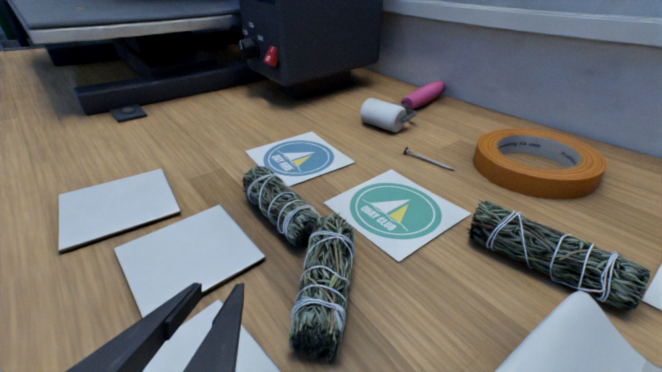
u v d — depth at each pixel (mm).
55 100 640
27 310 292
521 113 564
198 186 421
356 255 325
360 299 287
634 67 454
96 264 326
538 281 304
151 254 325
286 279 304
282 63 560
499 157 420
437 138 513
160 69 654
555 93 522
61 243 341
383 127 527
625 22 433
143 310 278
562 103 519
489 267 315
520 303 287
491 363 249
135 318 280
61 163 468
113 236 355
